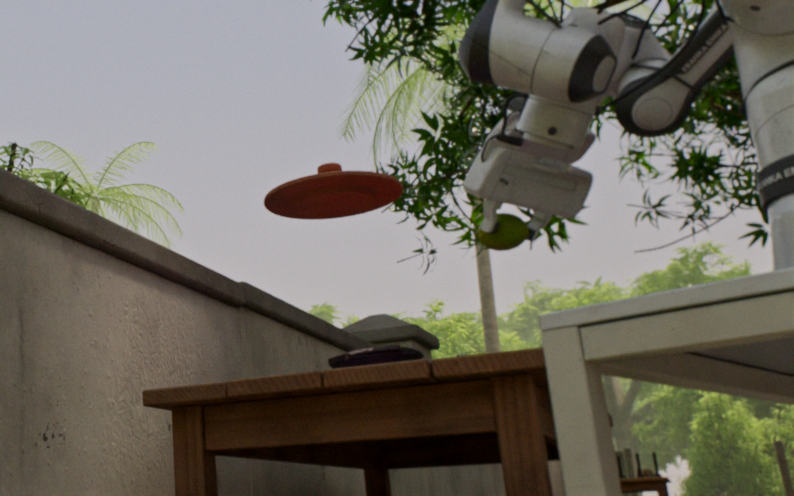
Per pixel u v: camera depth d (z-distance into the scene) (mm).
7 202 1337
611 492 790
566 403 817
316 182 1500
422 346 3544
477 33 1227
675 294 762
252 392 1331
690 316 752
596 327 808
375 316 3609
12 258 1351
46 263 1425
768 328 710
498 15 1222
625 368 870
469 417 1226
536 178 1306
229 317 2002
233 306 2036
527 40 1192
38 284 1397
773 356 1035
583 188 1337
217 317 1947
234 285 2004
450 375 1204
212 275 1911
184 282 1816
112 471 1492
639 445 24038
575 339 819
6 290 1325
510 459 1180
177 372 1747
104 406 1503
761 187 899
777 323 705
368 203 1573
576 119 1256
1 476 1248
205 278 1879
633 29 1457
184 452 1417
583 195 1342
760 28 930
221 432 1403
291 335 2314
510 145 1283
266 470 2035
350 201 1560
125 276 1633
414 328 3393
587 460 796
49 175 5738
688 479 15341
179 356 1765
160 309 1728
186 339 1803
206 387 1377
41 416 1349
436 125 10098
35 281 1392
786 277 704
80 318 1483
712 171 13066
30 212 1384
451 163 11322
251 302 2078
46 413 1361
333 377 1275
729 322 730
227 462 1873
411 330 3397
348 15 9718
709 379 999
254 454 1618
